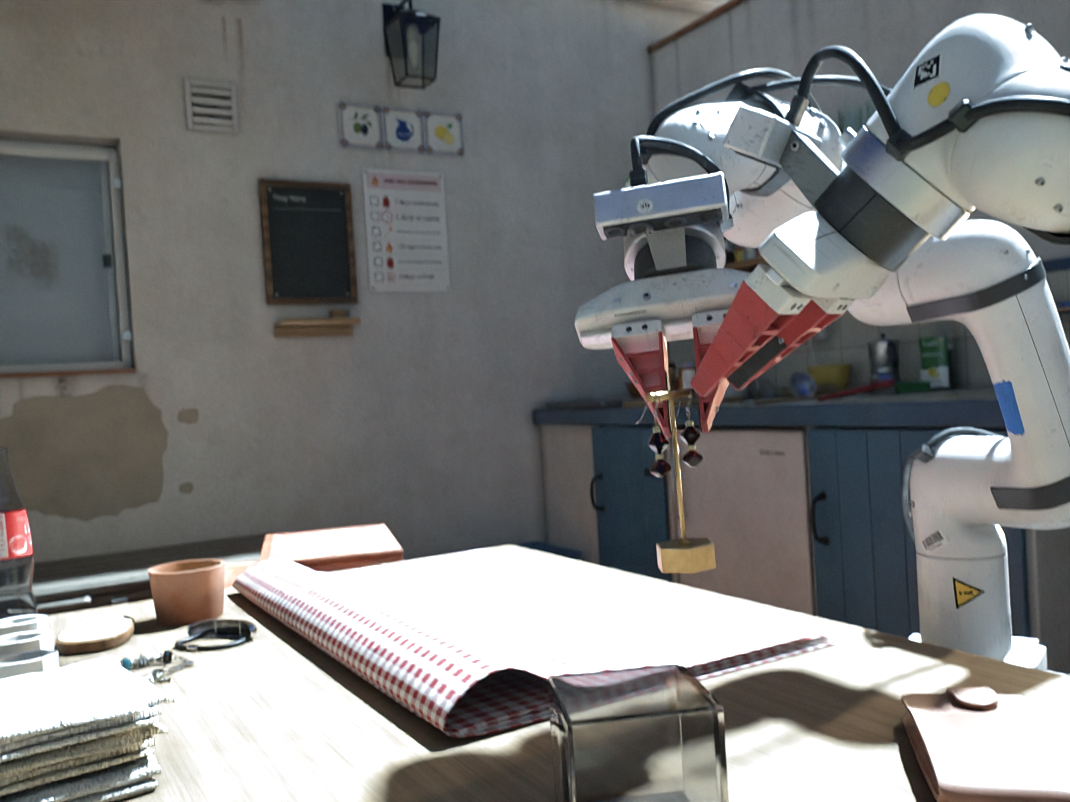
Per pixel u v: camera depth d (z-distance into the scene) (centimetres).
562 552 333.4
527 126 355.6
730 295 67.3
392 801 56.9
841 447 228.2
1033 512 80.0
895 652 80.5
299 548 193.2
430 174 335.0
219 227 299.0
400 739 67.1
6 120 270.0
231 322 300.4
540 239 357.7
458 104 341.4
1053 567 192.0
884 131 51.7
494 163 348.4
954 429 90.1
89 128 280.8
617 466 310.2
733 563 266.7
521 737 66.1
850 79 76.6
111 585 229.5
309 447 312.3
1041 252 248.7
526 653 83.3
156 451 288.6
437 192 336.3
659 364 68.0
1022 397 76.4
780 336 62.1
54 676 68.2
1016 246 75.5
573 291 364.7
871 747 60.7
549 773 59.6
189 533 293.1
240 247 302.2
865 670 76.2
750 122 54.5
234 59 302.1
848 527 227.8
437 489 335.0
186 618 106.7
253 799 58.4
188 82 294.0
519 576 118.2
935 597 88.9
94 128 281.4
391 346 327.2
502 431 348.3
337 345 317.6
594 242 369.9
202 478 295.3
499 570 123.0
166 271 290.9
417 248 332.1
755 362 63.0
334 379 316.9
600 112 372.2
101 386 281.3
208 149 297.7
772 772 57.8
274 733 69.9
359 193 322.3
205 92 296.3
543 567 122.3
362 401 321.7
